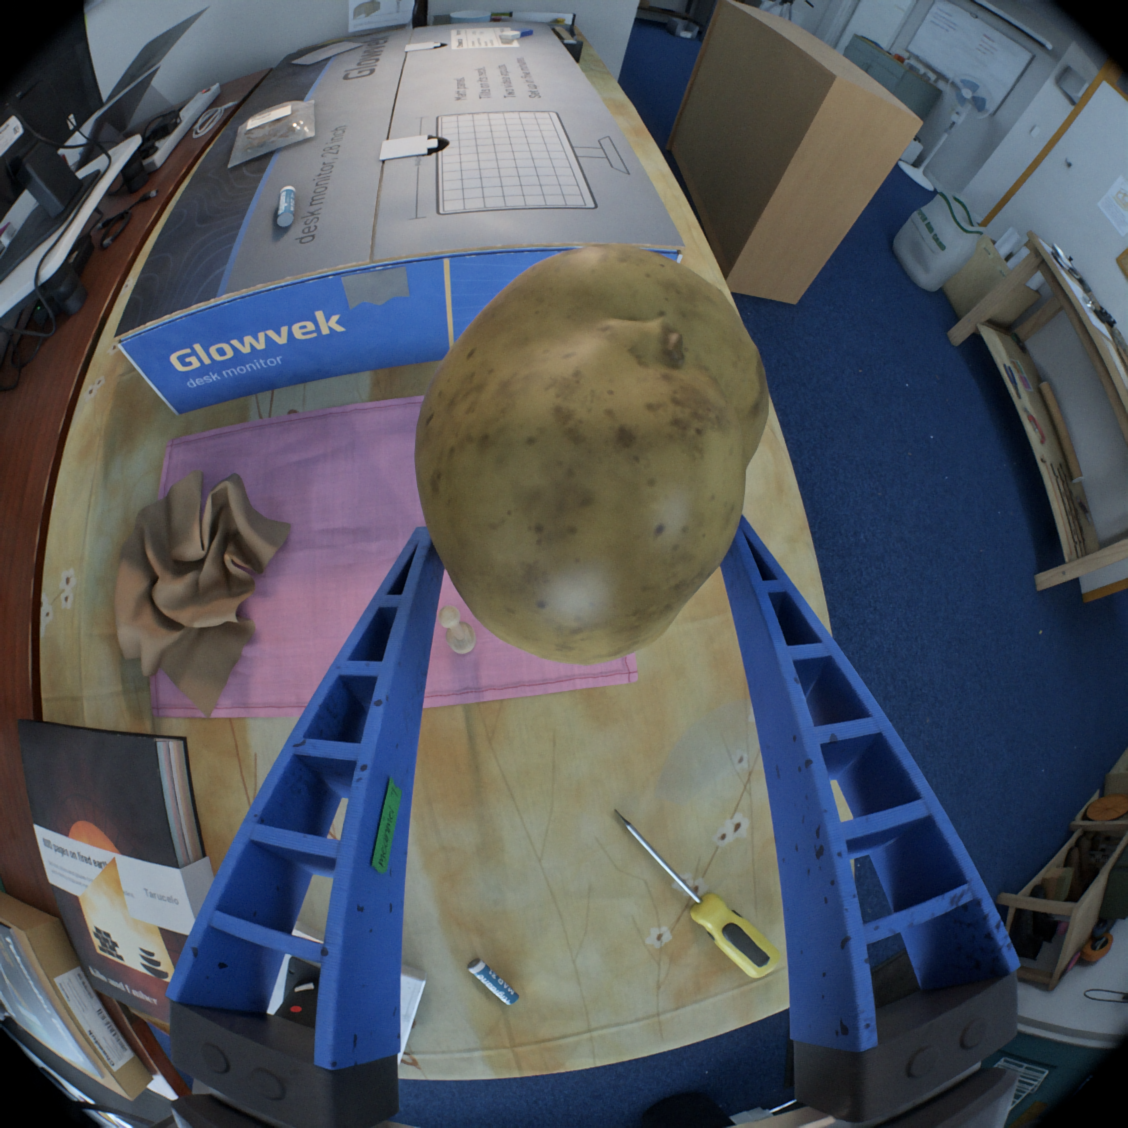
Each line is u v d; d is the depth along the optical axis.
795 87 0.830
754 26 0.853
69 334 0.381
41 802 0.219
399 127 0.359
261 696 0.339
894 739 0.057
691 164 1.584
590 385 0.063
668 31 2.621
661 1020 0.302
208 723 0.325
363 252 0.303
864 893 1.041
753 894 0.348
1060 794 1.206
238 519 0.339
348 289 0.322
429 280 0.337
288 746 0.061
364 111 0.367
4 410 0.337
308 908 0.297
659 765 0.370
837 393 1.460
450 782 0.346
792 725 0.063
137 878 0.230
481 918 0.318
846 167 0.937
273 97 0.379
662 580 0.068
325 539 0.379
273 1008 0.240
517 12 0.737
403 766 0.071
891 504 1.376
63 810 0.226
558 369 0.064
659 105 1.935
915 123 0.708
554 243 0.326
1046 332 1.464
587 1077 0.807
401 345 0.403
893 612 1.277
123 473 0.364
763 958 0.301
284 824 0.057
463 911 0.318
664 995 0.312
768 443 0.460
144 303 0.271
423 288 0.343
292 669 0.349
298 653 0.353
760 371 0.084
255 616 0.355
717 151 1.357
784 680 0.067
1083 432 1.387
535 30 0.501
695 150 1.522
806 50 0.710
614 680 0.383
